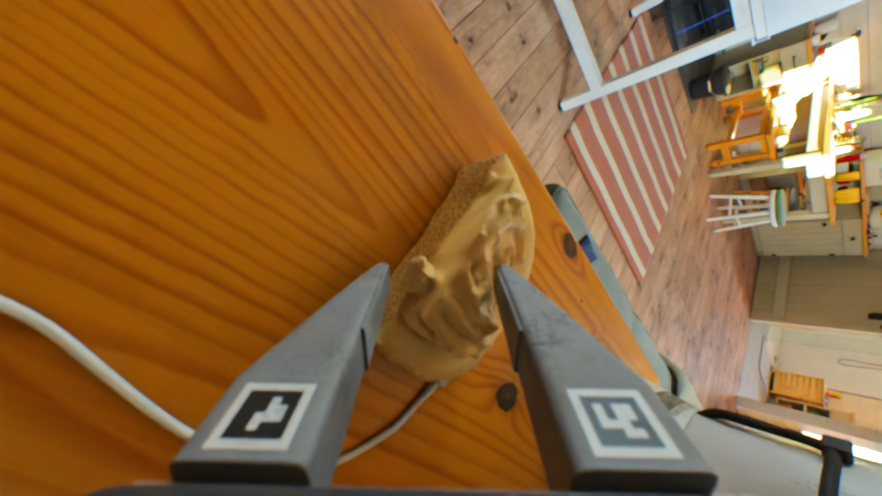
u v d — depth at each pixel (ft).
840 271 12.665
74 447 0.346
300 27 0.489
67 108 0.346
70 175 0.347
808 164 8.780
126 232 0.373
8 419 0.320
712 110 10.783
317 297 0.499
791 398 15.258
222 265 0.427
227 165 0.432
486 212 0.486
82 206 0.352
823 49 9.295
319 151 0.503
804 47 8.975
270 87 0.463
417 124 0.612
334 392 0.268
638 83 7.351
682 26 9.100
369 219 0.552
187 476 0.217
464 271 0.430
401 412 0.584
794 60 9.173
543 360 0.298
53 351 0.338
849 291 12.096
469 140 0.691
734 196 9.964
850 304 11.833
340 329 0.341
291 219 0.478
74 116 0.349
